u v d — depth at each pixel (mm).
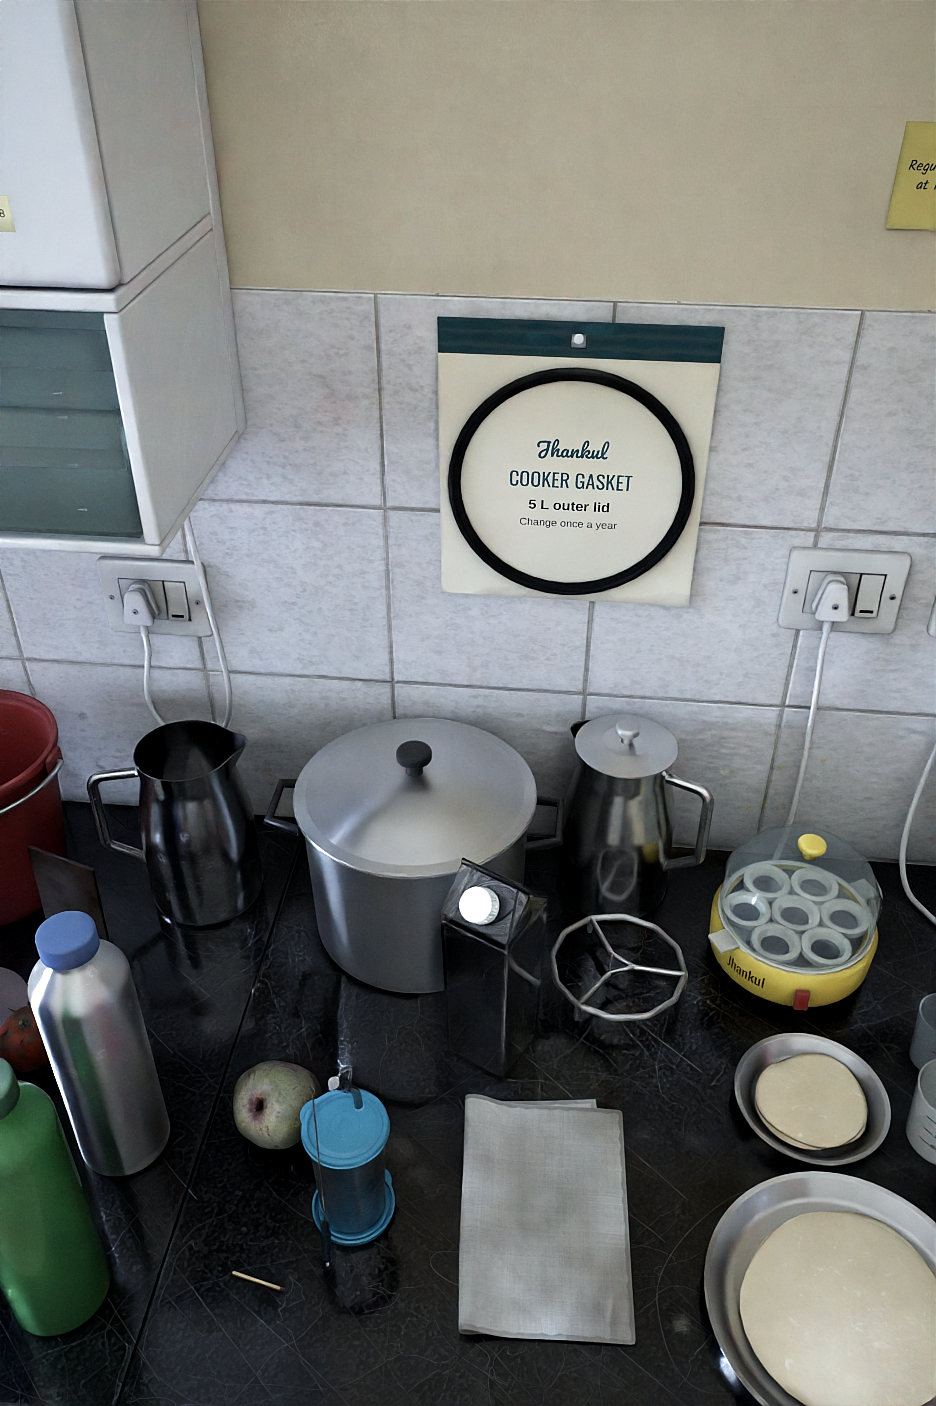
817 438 998
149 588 1148
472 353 979
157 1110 956
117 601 1165
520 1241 917
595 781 1113
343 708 1226
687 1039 1078
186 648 1201
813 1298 876
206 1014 1100
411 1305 879
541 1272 897
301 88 884
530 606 1128
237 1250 913
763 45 835
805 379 969
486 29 848
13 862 1142
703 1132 999
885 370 958
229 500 1094
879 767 1198
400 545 1103
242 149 914
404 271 956
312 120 896
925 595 1076
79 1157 979
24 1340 857
